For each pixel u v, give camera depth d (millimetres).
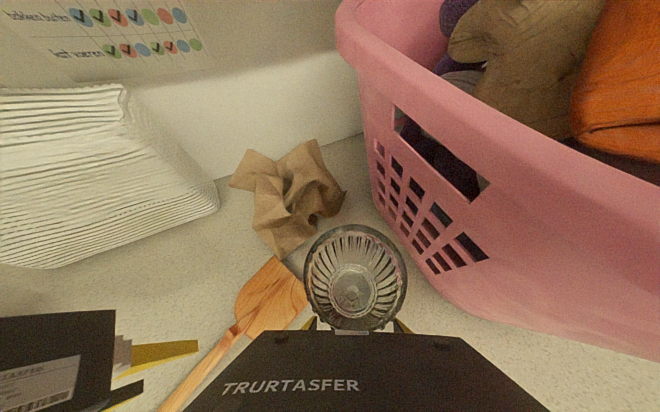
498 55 181
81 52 268
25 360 112
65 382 117
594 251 85
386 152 238
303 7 308
